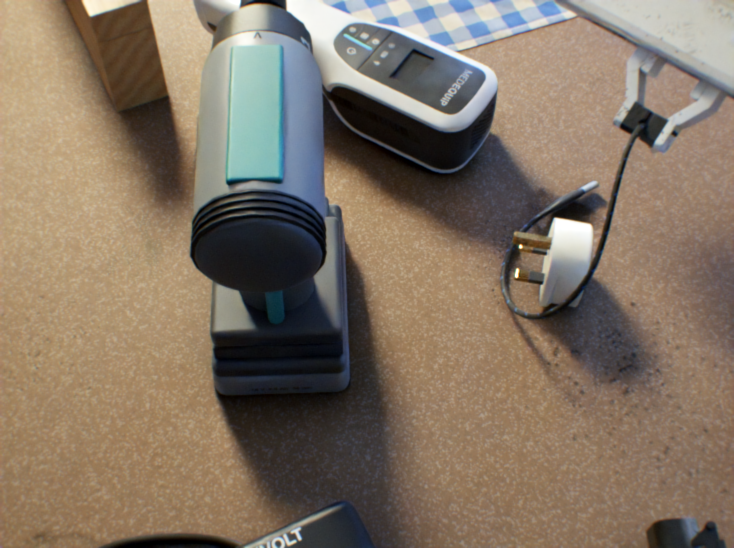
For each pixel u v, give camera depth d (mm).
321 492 567
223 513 560
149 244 658
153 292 638
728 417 595
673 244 662
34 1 782
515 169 695
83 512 560
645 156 703
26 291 638
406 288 642
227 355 568
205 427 588
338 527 505
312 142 456
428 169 695
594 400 600
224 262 434
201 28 768
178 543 551
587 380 607
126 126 713
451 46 758
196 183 449
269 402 597
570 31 769
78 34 763
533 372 610
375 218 671
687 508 564
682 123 586
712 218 674
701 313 633
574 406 598
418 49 677
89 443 582
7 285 640
